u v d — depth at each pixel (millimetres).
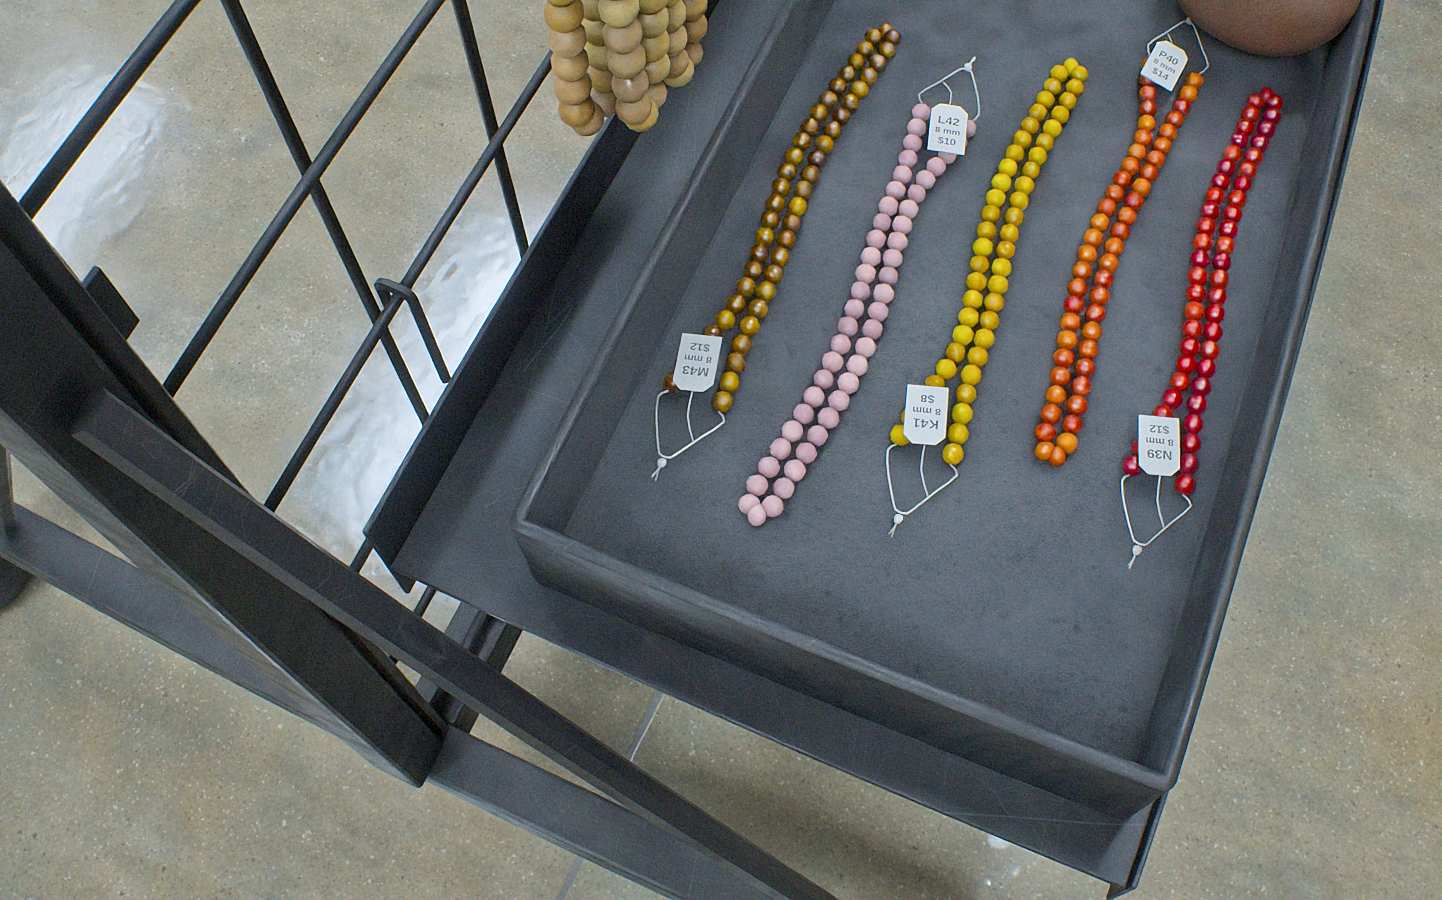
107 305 275
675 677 441
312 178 341
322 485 763
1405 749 677
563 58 403
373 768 692
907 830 671
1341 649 703
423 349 799
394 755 532
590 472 462
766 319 492
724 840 422
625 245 513
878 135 526
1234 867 656
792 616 444
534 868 668
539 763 692
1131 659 433
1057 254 501
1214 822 666
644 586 405
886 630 440
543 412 484
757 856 436
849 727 432
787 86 532
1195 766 679
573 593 447
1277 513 738
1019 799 420
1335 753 678
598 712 703
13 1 940
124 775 692
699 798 682
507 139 864
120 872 670
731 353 481
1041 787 418
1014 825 416
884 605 444
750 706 436
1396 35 887
